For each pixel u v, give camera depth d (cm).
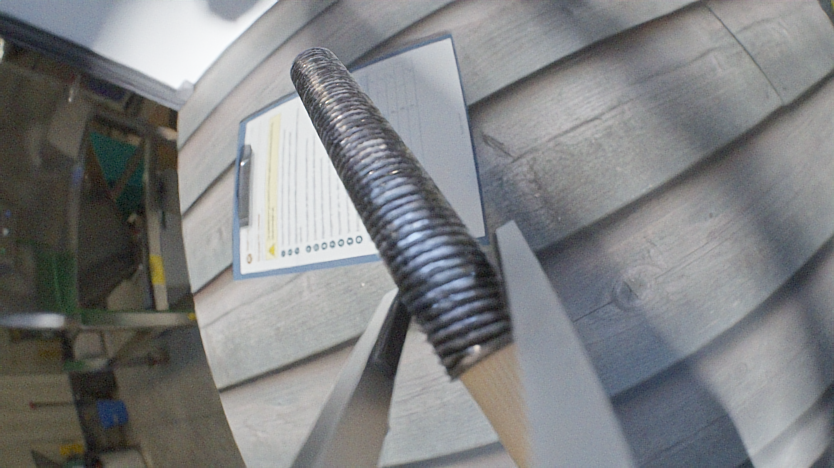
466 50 29.5
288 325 33.9
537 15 27.0
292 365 33.1
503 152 27.1
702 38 19.8
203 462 154.9
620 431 20.3
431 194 8.6
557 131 25.4
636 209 22.3
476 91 28.6
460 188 27.8
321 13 39.0
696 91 20.3
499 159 27.1
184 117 51.0
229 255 39.2
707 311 18.8
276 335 34.5
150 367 164.1
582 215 24.0
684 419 18.2
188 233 44.4
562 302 23.9
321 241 32.8
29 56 135.5
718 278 18.7
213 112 46.1
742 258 17.9
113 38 32.5
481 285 7.2
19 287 49.9
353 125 10.1
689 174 20.5
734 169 18.6
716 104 19.4
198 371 158.9
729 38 18.4
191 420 161.0
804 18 11.9
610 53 23.9
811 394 11.7
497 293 7.2
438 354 7.2
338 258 31.7
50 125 65.8
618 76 23.5
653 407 19.6
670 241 20.9
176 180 190.3
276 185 36.5
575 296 23.5
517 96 27.1
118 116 111.3
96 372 208.3
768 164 16.9
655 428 19.1
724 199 19.0
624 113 23.2
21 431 108.9
